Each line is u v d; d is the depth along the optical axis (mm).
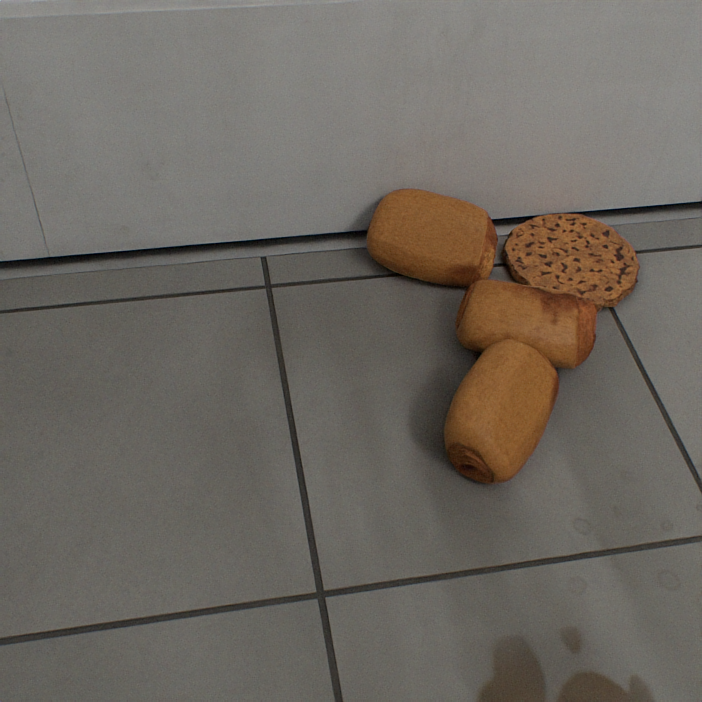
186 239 853
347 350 794
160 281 839
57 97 721
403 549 669
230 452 718
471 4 726
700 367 801
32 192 784
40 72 703
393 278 857
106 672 599
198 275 847
